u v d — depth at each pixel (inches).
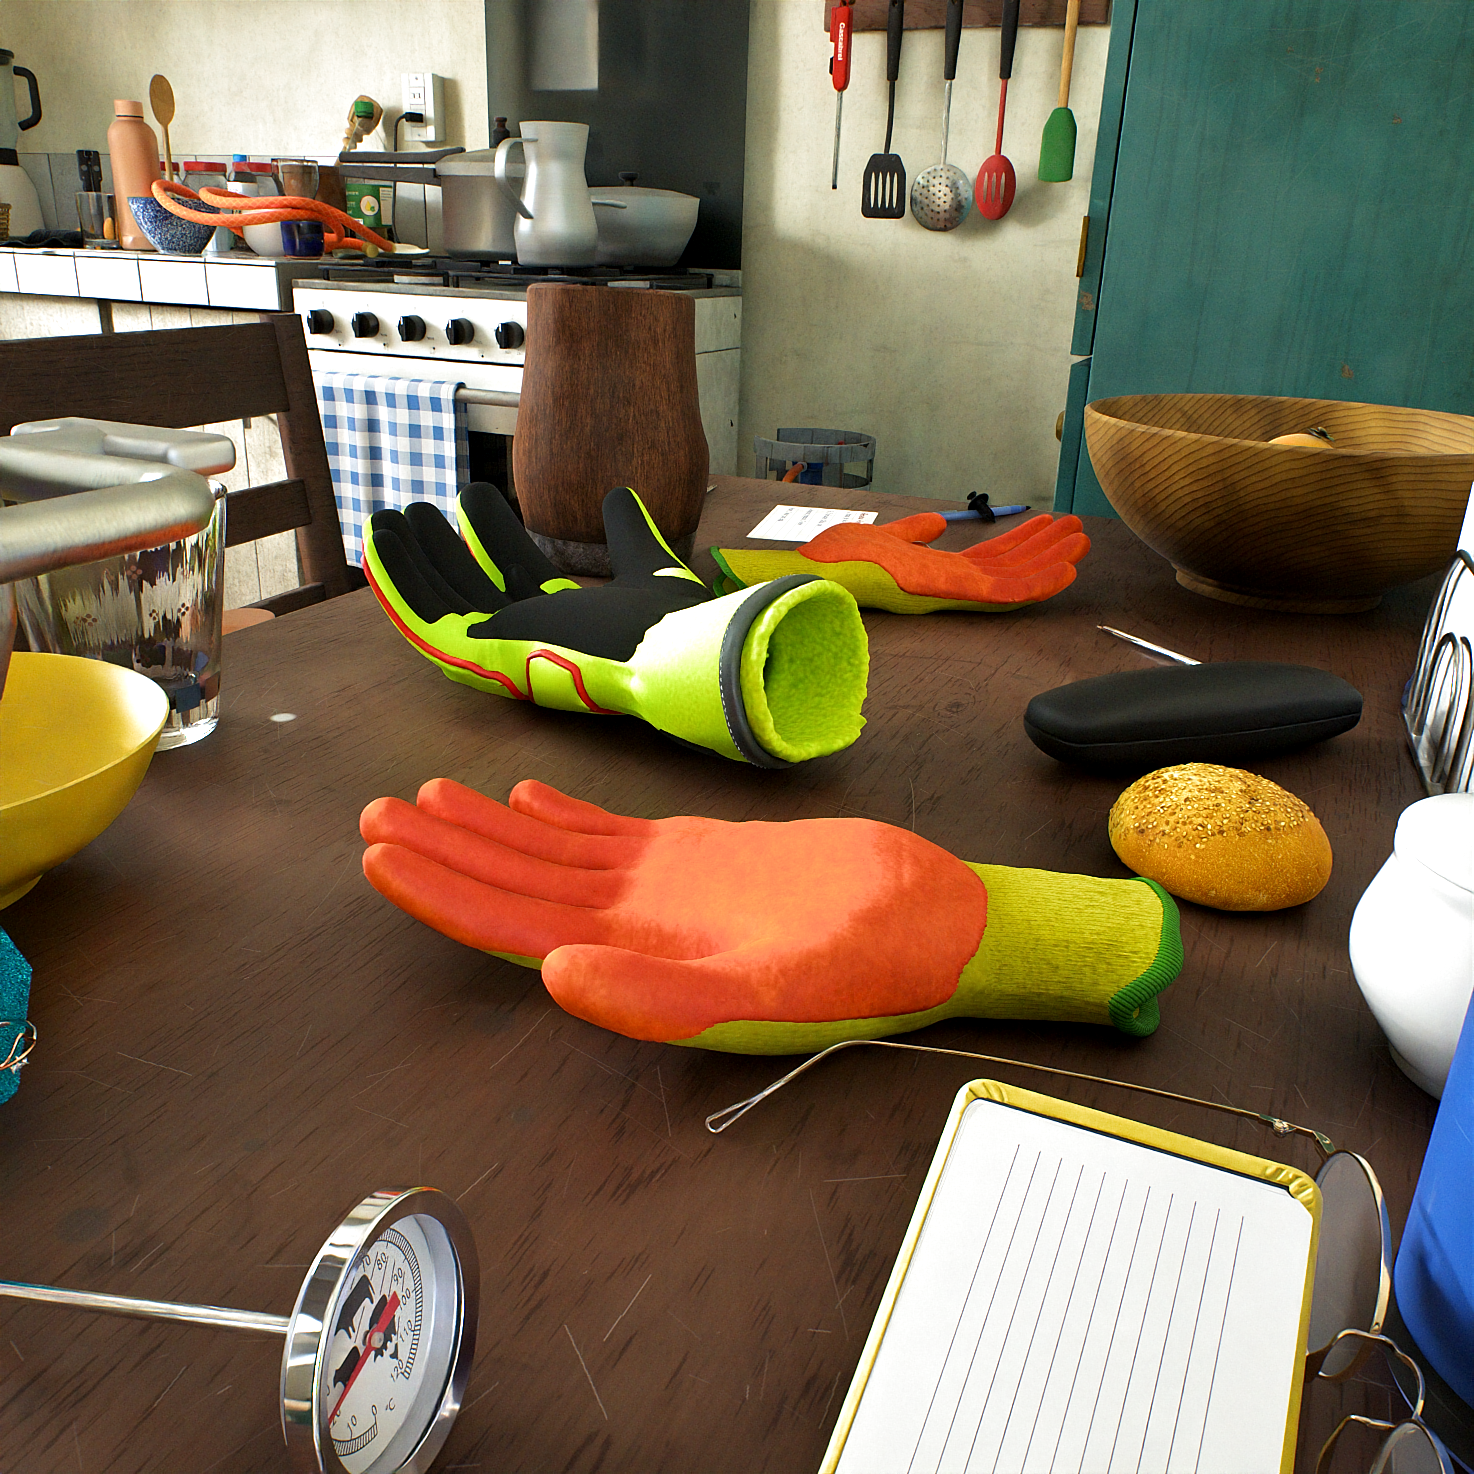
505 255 86.75
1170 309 43.13
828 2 82.94
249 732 22.22
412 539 24.58
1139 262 43.07
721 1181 12.05
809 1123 12.88
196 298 83.05
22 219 106.02
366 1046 13.86
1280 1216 9.63
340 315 79.41
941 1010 14.14
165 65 106.67
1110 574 34.97
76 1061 13.45
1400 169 39.24
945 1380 8.98
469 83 95.87
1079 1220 9.79
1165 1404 8.70
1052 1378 8.91
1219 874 16.86
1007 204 81.49
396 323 77.89
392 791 20.10
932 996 13.85
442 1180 11.95
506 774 20.87
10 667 19.03
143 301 85.33
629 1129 12.71
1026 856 18.67
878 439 91.48
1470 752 20.19
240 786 20.10
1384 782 21.73
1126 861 17.93
